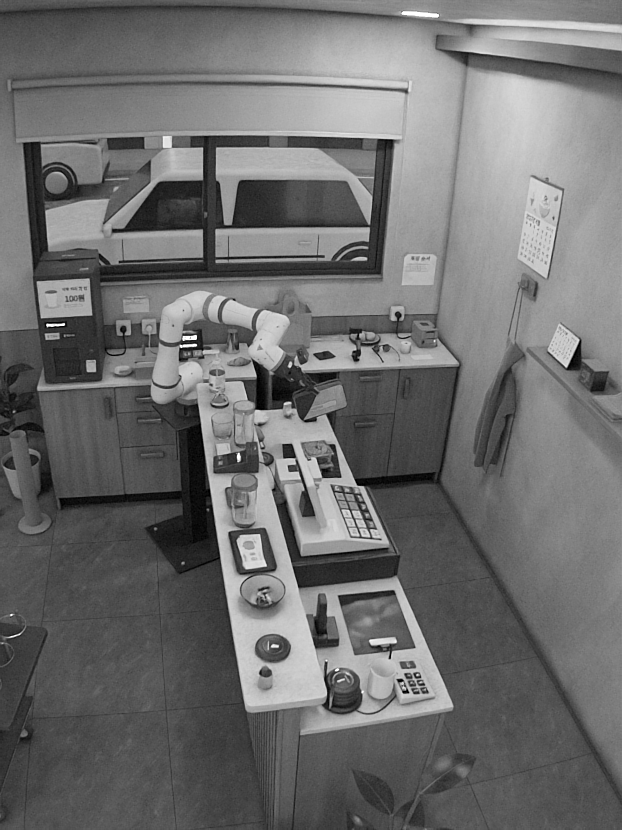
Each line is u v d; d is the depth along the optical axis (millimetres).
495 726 2906
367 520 2480
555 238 2994
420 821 1771
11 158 3441
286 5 3063
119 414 3844
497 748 2801
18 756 2613
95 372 3697
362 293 4259
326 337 4297
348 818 1805
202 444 3630
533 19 2407
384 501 4359
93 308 3522
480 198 3696
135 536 3934
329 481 2928
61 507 4110
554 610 3156
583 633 2906
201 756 2718
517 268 3364
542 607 3269
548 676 3160
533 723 2917
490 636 3392
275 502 2606
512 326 3463
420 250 4193
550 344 2876
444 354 4195
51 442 3840
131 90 3396
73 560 3716
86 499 4142
